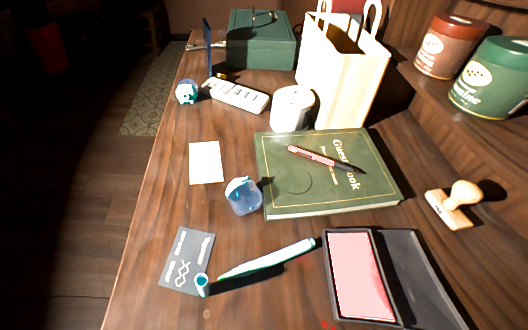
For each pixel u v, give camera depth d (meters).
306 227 0.343
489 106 0.283
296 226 0.345
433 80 0.372
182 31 2.615
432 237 0.319
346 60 0.396
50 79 2.100
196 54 0.753
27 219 1.087
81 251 0.987
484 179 0.362
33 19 2.209
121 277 0.284
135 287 0.276
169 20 2.538
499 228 0.331
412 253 0.301
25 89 1.976
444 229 0.328
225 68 0.690
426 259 0.290
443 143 0.442
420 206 0.358
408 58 0.432
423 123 0.502
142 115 1.729
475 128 0.282
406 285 0.273
